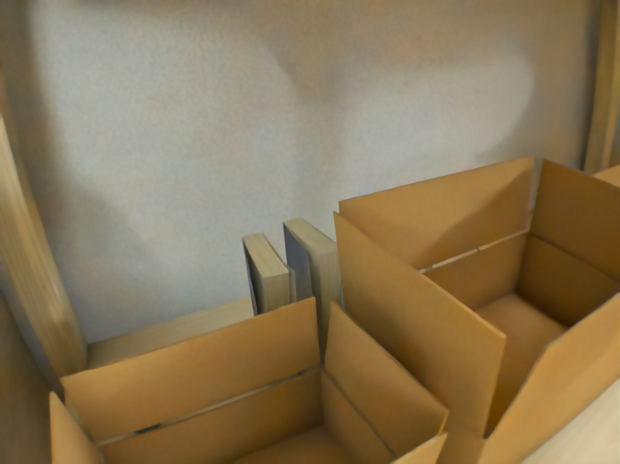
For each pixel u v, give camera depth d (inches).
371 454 15.06
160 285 28.00
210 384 15.36
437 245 22.13
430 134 33.62
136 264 26.63
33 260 19.95
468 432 13.39
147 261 26.92
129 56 21.59
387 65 29.34
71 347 22.76
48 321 21.52
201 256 28.62
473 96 34.22
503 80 35.19
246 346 15.51
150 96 23.07
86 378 12.85
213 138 25.86
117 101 22.29
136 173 24.45
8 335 21.35
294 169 29.31
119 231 25.29
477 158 37.27
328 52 26.97
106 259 25.53
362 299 18.16
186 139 25.10
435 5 29.06
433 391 14.75
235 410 16.25
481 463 13.36
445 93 32.71
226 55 24.13
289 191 29.80
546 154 42.37
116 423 13.99
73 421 12.66
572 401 15.81
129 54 21.55
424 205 20.75
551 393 13.15
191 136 25.17
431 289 12.87
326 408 18.34
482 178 22.00
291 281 19.42
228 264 29.83
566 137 43.20
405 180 34.25
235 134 26.42
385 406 13.74
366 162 31.81
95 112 21.93
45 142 21.16
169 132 24.44
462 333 11.99
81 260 24.75
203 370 14.99
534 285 25.71
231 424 16.47
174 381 14.56
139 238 26.09
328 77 27.71
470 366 12.06
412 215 20.62
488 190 22.54
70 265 24.51
